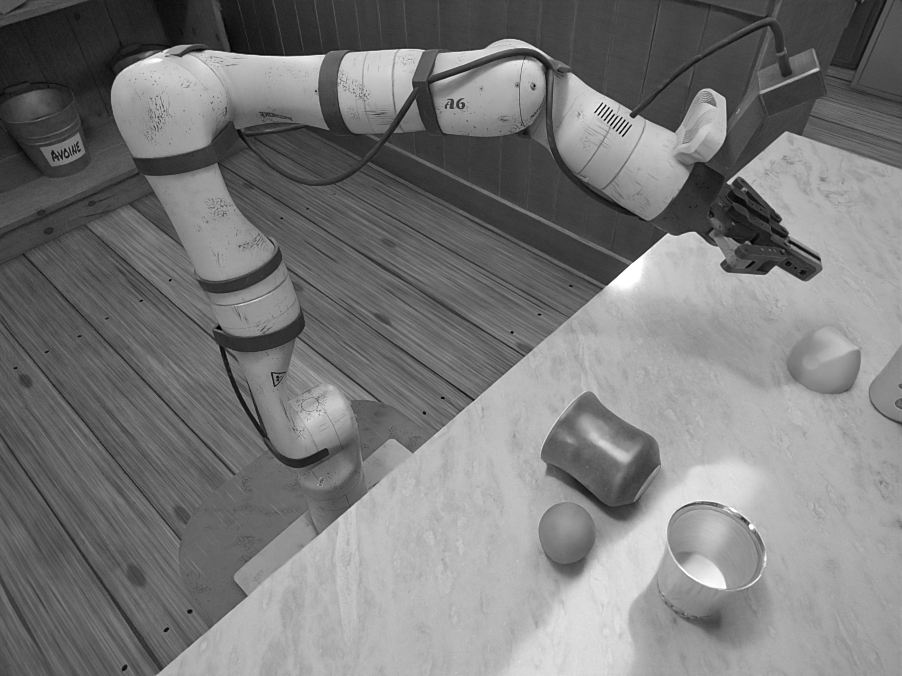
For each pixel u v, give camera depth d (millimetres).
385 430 1204
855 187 944
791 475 620
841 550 567
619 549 574
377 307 1873
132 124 579
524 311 1841
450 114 545
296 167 2414
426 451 652
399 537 589
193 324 1849
